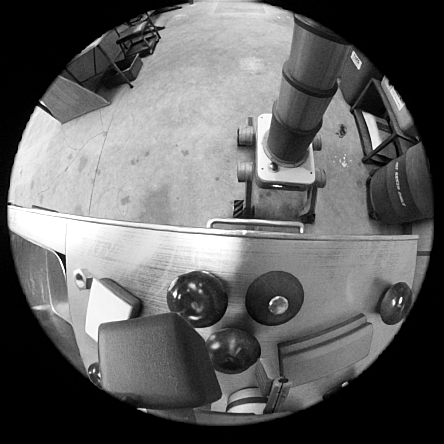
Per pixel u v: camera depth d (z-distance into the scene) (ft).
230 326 0.644
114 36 4.258
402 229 3.110
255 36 4.417
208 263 0.687
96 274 0.737
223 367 0.489
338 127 3.657
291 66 1.010
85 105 4.294
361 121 3.358
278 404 0.224
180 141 4.030
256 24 4.577
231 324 0.645
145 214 3.893
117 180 4.107
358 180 3.447
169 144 4.054
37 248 1.555
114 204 4.030
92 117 4.636
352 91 3.170
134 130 4.258
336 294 0.609
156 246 0.719
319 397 0.509
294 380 0.466
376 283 0.584
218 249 0.690
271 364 0.406
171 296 0.539
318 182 2.496
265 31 4.441
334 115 3.708
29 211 0.873
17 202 4.968
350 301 0.594
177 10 5.618
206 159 3.894
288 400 0.536
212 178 3.822
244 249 0.680
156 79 4.483
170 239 0.716
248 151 3.815
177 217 3.799
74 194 4.274
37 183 4.730
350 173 3.491
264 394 0.306
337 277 0.619
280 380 0.308
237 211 3.340
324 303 0.611
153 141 4.123
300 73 0.984
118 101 4.553
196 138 3.993
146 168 4.041
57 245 0.794
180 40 4.771
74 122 4.790
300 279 0.639
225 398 0.581
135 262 0.721
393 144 2.886
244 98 4.017
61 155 4.635
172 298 0.534
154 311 0.684
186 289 0.544
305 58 0.823
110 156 4.246
